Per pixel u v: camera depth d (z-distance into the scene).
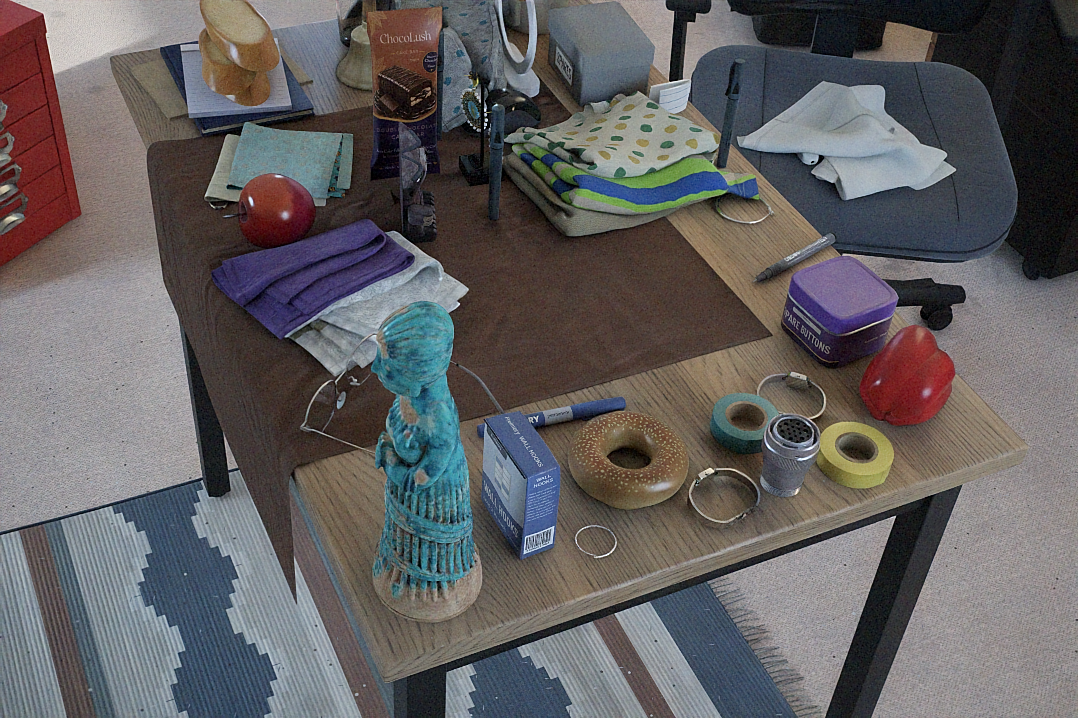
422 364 0.902
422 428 0.941
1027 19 2.195
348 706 1.852
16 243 2.515
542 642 1.949
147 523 2.071
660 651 1.950
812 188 2.034
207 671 1.881
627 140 1.518
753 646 1.972
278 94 1.561
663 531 1.134
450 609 1.049
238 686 1.866
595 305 1.346
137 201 2.680
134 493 2.120
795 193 2.028
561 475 1.175
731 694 1.902
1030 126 2.505
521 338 1.303
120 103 2.936
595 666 1.924
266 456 1.244
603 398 1.249
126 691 1.850
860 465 1.180
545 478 1.049
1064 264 2.551
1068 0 2.018
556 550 1.113
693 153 1.500
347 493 1.145
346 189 1.467
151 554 2.027
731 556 1.133
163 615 1.947
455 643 1.041
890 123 2.163
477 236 1.419
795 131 2.072
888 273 2.647
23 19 2.335
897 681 1.941
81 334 2.384
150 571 2.003
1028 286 2.642
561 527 1.131
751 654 1.956
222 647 1.912
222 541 2.053
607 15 1.648
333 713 1.843
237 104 1.541
